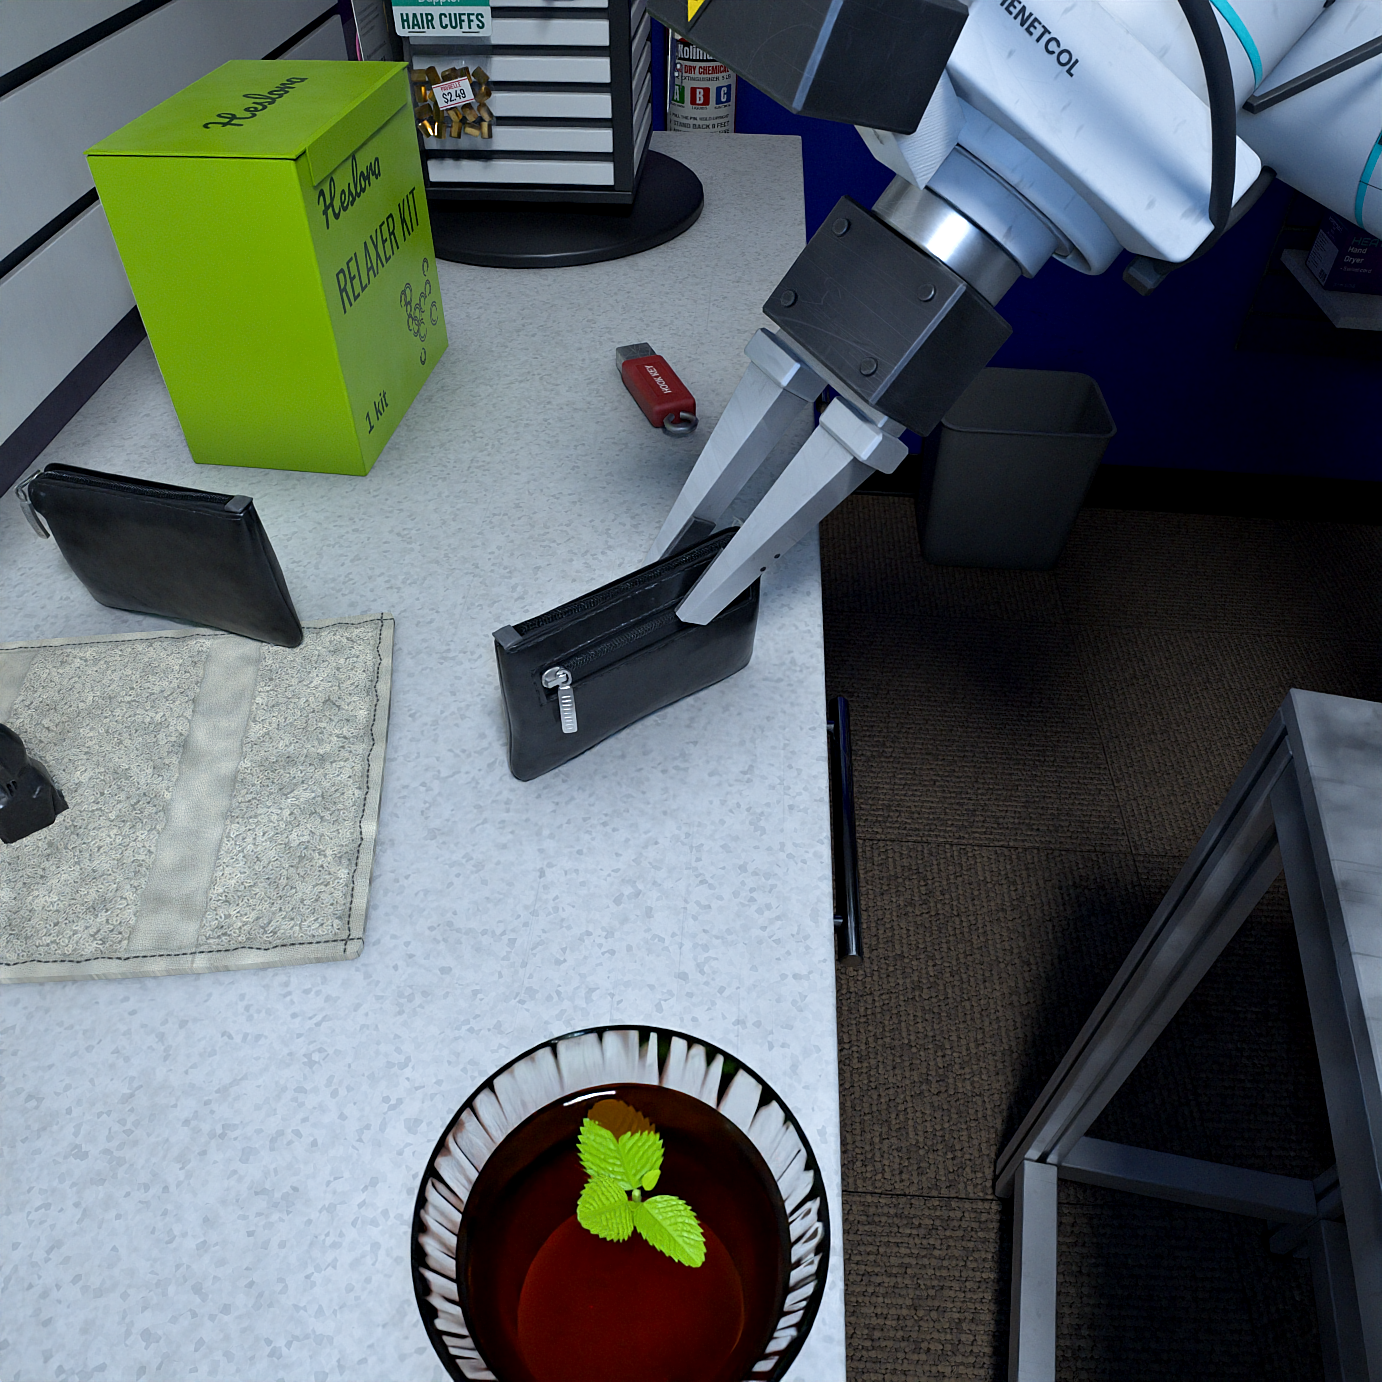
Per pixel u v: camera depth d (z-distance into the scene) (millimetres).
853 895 506
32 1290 290
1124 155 284
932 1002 1330
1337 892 511
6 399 543
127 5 617
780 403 387
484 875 395
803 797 422
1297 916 554
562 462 590
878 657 1778
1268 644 1808
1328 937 515
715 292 745
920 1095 1244
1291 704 606
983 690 1724
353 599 507
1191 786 1581
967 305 335
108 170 471
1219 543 2011
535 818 414
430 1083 338
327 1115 330
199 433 574
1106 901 1436
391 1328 286
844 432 363
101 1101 331
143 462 591
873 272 346
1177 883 749
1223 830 687
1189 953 762
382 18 760
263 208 475
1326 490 2018
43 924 372
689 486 407
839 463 366
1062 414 1908
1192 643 1808
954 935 1399
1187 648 1799
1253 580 1932
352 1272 297
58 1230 302
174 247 495
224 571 439
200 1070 339
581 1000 359
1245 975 1354
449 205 817
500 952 372
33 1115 327
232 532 424
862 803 1557
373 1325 287
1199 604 1882
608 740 443
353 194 521
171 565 448
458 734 445
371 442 581
